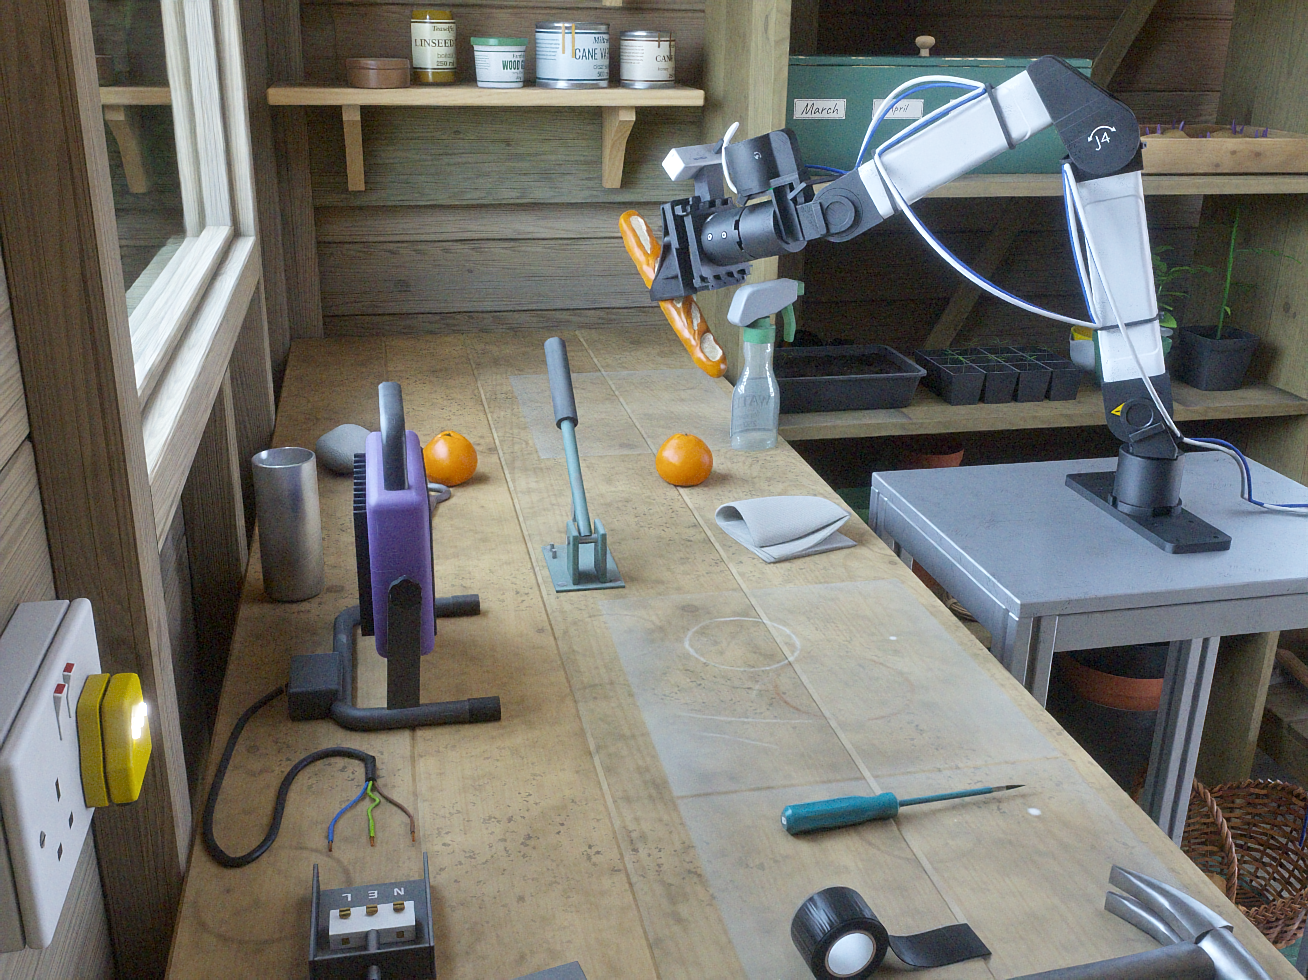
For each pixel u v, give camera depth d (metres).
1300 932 1.871
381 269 1.944
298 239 1.861
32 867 0.494
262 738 0.876
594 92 1.720
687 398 1.651
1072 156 1.190
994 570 1.183
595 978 0.666
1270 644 2.040
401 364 1.781
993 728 0.905
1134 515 1.291
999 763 0.863
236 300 1.195
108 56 2.212
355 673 0.963
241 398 1.496
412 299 1.969
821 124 1.686
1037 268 2.165
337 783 0.827
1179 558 1.216
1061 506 1.339
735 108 1.739
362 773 0.838
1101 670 2.116
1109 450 2.318
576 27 1.706
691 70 1.937
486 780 0.833
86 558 0.667
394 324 1.976
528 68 1.888
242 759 0.851
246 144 1.402
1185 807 1.652
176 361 0.939
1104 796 0.828
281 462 1.075
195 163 1.385
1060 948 0.693
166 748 0.714
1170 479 1.278
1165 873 0.755
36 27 0.579
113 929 0.746
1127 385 1.253
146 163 2.276
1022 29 2.019
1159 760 1.646
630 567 1.153
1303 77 1.888
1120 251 1.224
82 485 0.654
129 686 0.585
